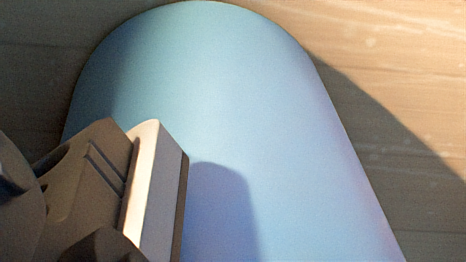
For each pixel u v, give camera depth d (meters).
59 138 0.234
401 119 0.237
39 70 0.224
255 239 0.145
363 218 0.168
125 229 0.125
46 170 0.141
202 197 0.150
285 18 0.221
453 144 0.242
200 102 0.175
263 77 0.190
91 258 0.106
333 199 0.167
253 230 0.147
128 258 0.108
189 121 0.169
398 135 0.239
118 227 0.126
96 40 0.221
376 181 0.246
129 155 0.143
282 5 0.219
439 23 0.224
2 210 0.094
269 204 0.154
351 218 0.165
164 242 0.125
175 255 0.126
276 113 0.180
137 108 0.177
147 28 0.204
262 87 0.186
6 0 0.214
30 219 0.098
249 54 0.195
